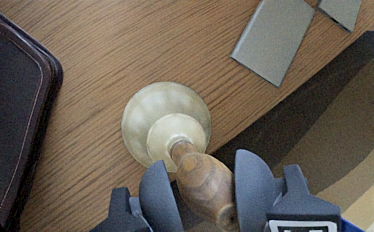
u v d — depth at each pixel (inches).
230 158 8.89
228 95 9.94
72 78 7.37
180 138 6.49
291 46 10.89
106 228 1.98
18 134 4.89
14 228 4.99
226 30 9.99
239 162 3.47
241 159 3.54
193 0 9.44
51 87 6.56
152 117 7.21
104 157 7.70
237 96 10.10
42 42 6.84
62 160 6.90
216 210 3.25
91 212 7.14
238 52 9.80
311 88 10.89
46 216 6.20
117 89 8.10
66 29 7.31
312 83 11.19
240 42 9.88
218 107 9.74
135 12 8.47
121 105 8.13
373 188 5.81
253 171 3.40
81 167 7.24
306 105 10.02
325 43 12.22
